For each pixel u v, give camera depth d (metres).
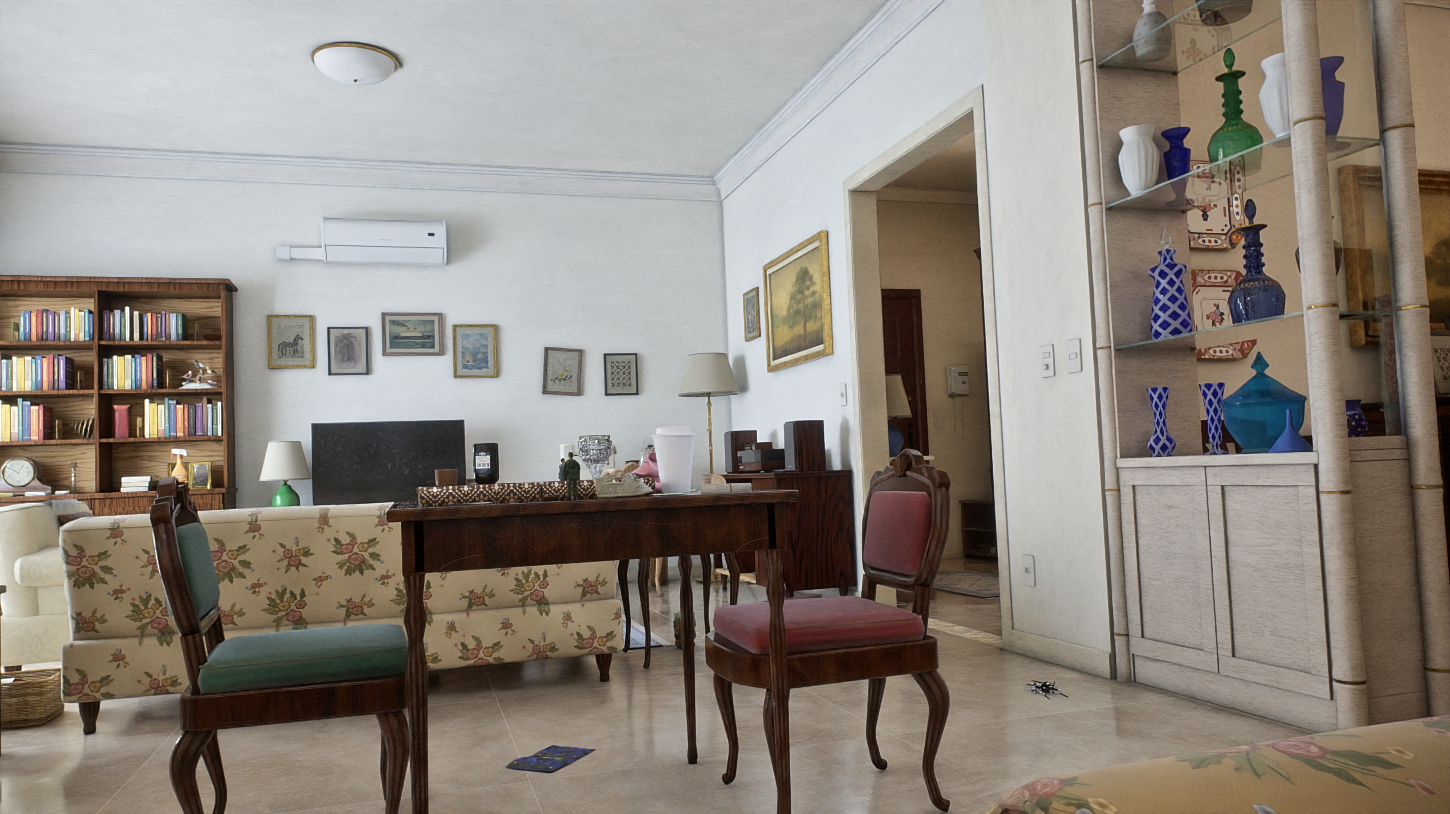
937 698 2.227
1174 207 3.608
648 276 7.455
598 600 3.802
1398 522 2.763
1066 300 3.698
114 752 3.055
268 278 6.689
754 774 2.576
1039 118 3.828
